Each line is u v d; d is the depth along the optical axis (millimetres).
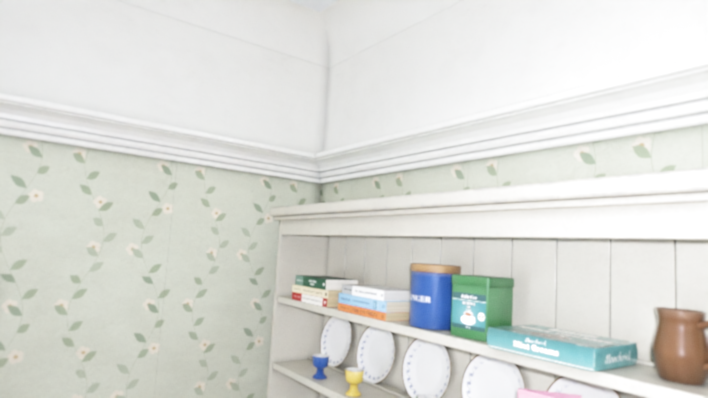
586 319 927
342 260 1612
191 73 1572
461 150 1244
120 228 1425
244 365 1628
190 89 1567
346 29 1749
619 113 918
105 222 1402
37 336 1293
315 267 1659
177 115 1538
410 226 1085
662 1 909
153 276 1472
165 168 1509
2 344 1248
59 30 1358
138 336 1439
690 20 867
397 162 1448
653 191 657
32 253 1295
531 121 1063
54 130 1315
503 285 958
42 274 1306
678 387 652
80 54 1386
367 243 1511
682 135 857
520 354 815
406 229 1095
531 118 1058
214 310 1577
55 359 1314
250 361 1641
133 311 1434
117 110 1436
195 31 1586
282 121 1759
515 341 825
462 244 1198
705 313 677
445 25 1380
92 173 1389
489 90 1224
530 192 810
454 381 1171
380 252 1454
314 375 1387
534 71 1122
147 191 1474
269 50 1742
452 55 1345
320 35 1826
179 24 1557
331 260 1666
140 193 1462
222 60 1636
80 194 1368
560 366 770
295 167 1742
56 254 1327
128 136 1417
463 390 1111
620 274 885
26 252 1288
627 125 920
